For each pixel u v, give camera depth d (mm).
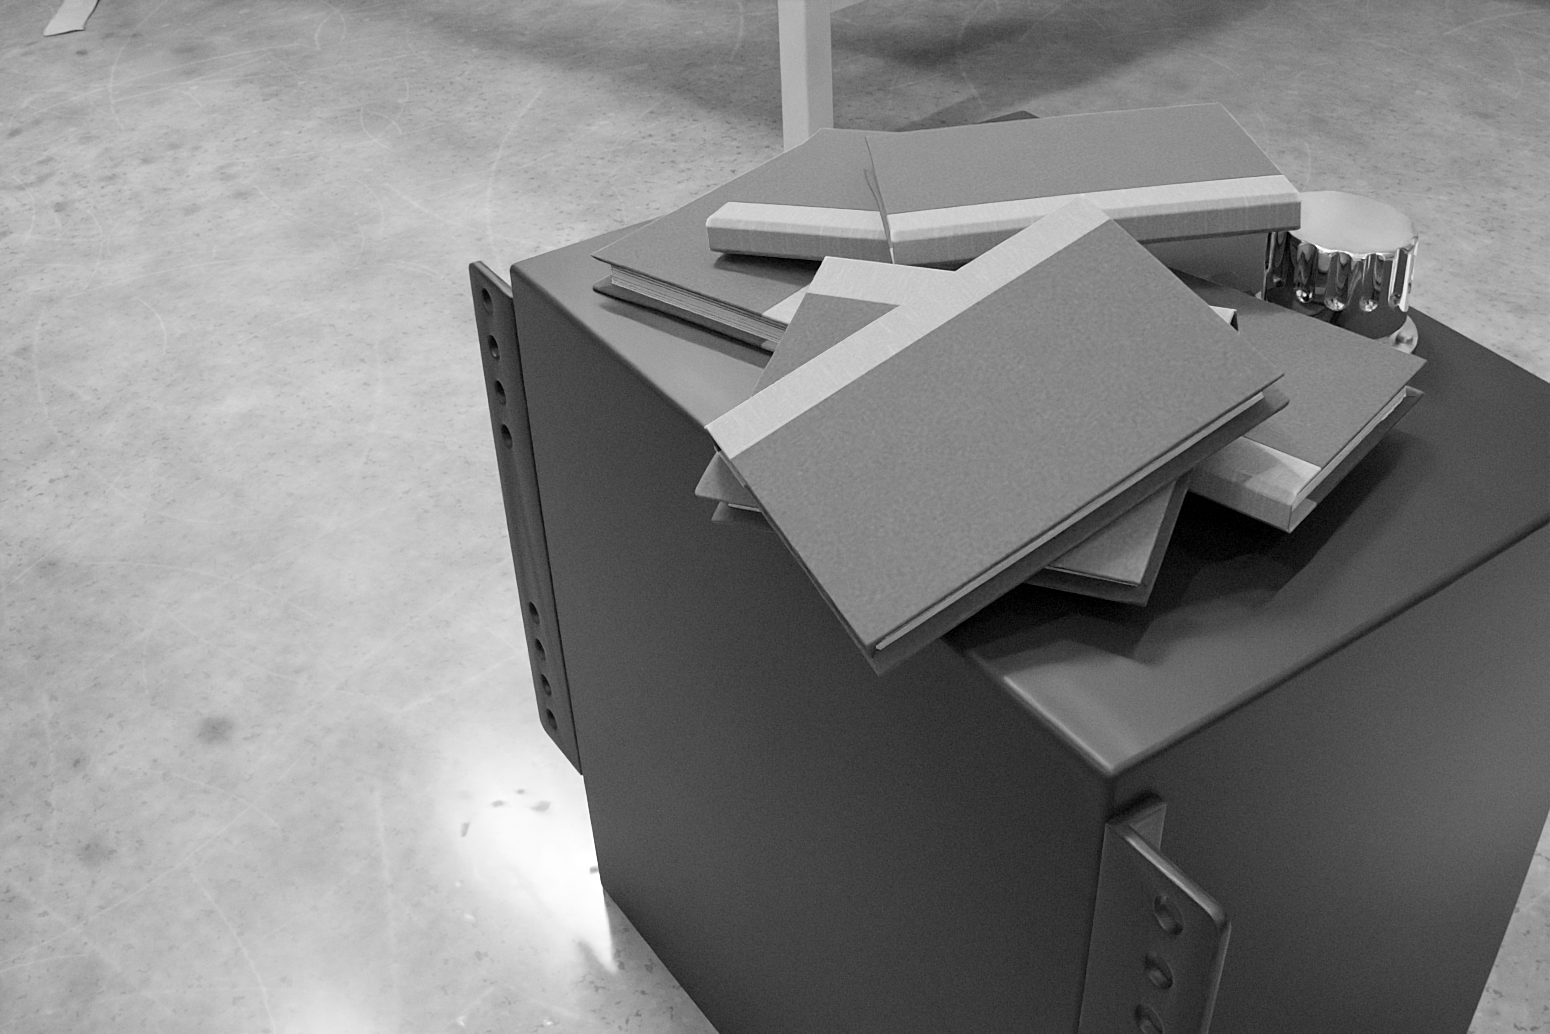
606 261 715
